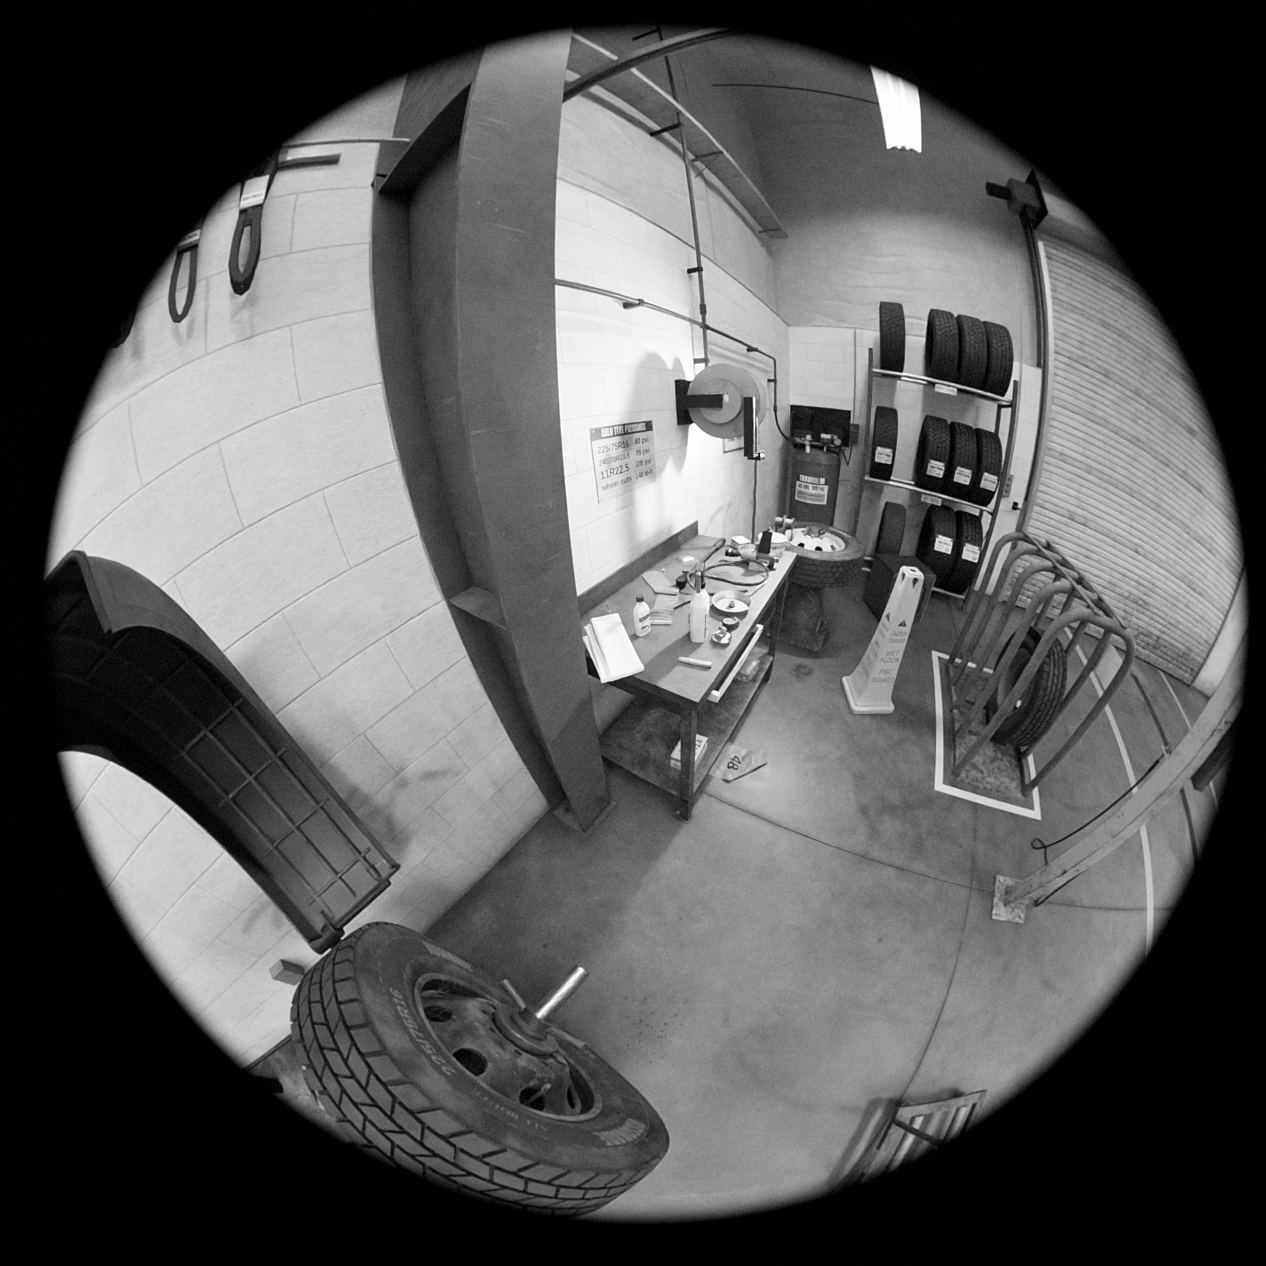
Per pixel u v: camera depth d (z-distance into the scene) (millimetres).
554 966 929
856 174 1097
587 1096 246
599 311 960
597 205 693
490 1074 195
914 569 1467
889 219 1346
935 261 1402
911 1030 443
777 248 2226
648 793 1628
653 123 590
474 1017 307
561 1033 342
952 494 2233
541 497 628
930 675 2029
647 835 1438
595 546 1373
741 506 2643
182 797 212
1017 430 1832
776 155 1303
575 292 846
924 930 796
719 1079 495
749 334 1996
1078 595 782
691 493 1907
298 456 450
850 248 1832
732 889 1181
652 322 1195
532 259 356
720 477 2177
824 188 1426
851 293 2183
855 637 2484
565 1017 743
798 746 1759
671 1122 342
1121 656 1524
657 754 1571
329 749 652
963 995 460
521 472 565
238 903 317
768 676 2169
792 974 824
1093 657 791
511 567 632
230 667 330
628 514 1490
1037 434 1685
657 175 876
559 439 603
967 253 1102
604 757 1587
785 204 1789
